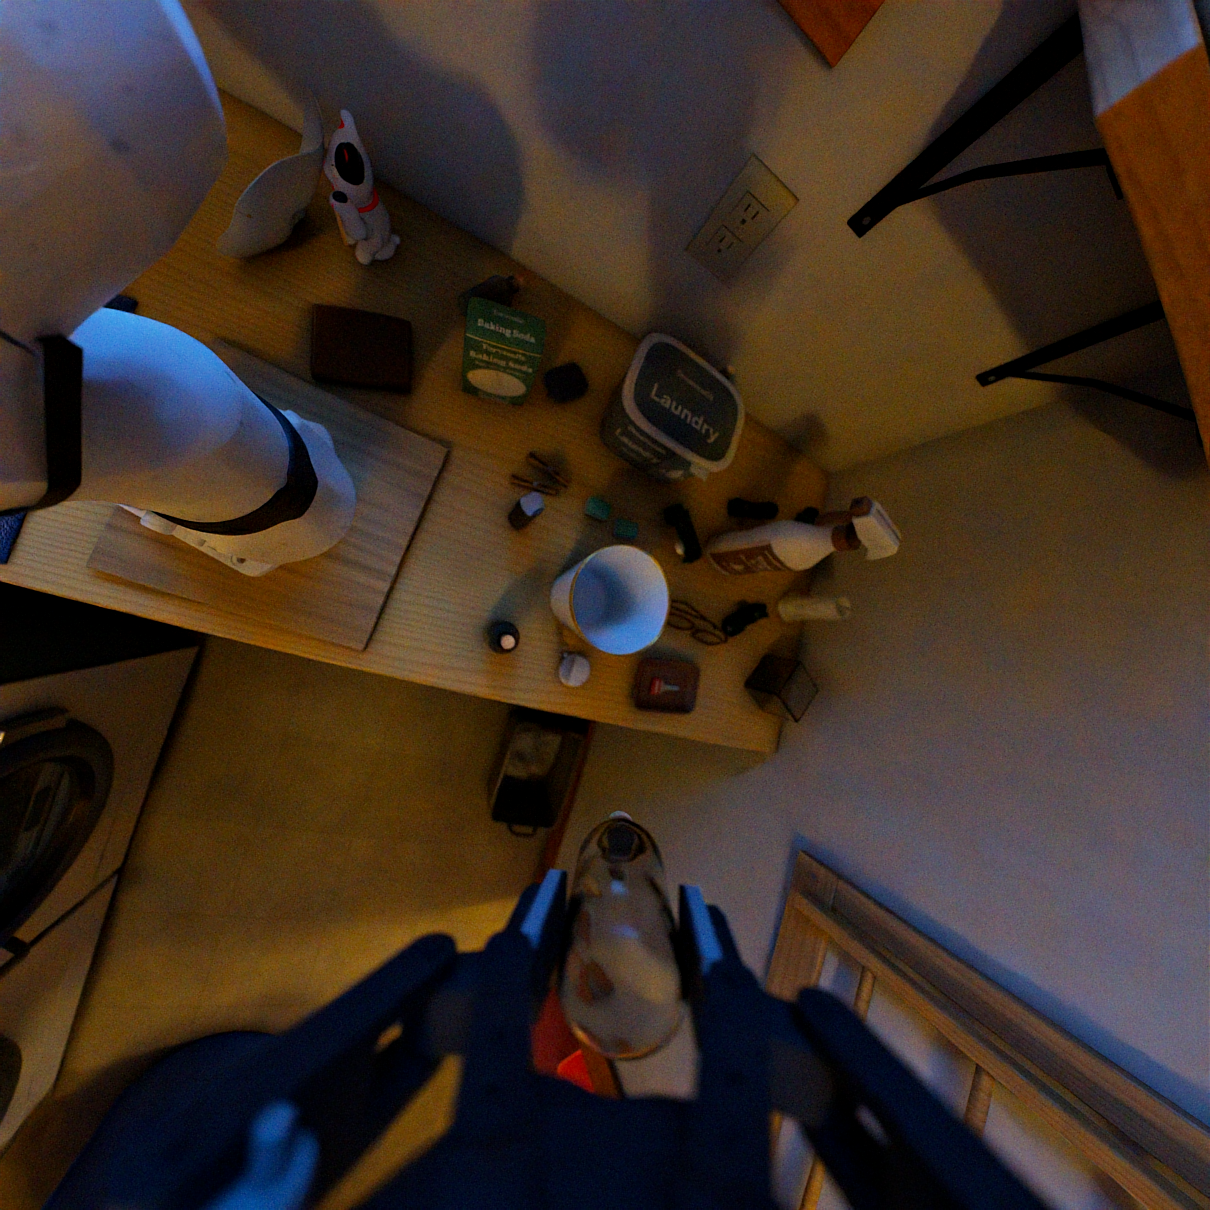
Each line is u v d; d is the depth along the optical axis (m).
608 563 0.459
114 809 0.822
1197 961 0.243
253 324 0.374
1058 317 0.355
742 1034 0.058
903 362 0.471
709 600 0.611
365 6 0.280
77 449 0.124
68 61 0.074
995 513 0.474
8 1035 0.645
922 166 0.283
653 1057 0.673
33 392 0.111
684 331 0.537
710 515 0.616
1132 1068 0.250
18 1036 0.671
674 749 0.940
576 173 0.374
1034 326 0.372
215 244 0.359
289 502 0.277
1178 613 0.310
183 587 0.337
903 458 0.620
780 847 0.605
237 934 1.013
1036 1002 0.311
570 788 1.373
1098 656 0.351
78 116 0.079
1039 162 0.199
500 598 0.476
